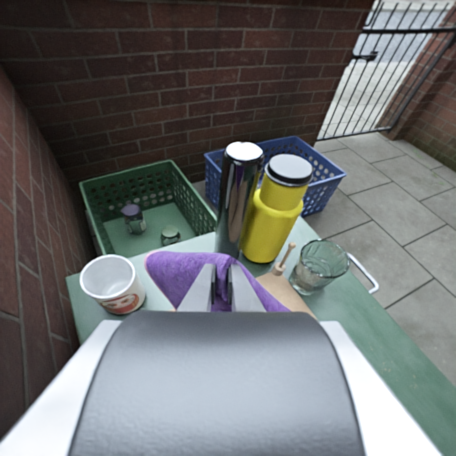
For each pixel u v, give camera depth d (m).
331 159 1.770
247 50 0.962
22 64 0.712
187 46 0.862
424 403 0.362
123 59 0.812
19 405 0.246
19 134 0.620
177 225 1.267
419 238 1.357
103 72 0.818
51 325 0.388
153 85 0.929
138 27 0.757
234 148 0.302
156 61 0.861
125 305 0.378
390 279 1.169
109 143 1.049
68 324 0.459
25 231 0.440
